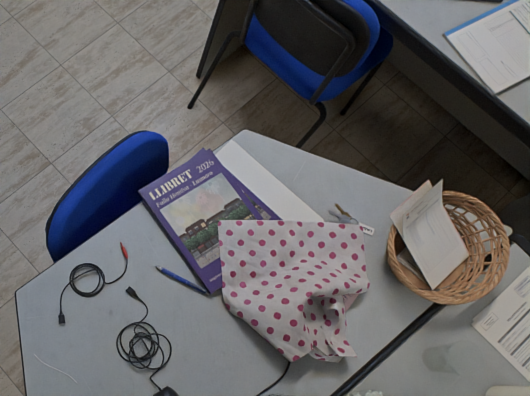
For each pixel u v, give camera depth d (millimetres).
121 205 1114
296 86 1409
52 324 910
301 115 1867
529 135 1040
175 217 950
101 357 896
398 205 982
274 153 1007
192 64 1917
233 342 907
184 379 888
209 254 932
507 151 1584
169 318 916
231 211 955
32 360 893
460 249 938
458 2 1112
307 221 964
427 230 913
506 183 1808
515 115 1040
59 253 978
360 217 974
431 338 914
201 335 909
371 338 913
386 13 1106
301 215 967
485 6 1110
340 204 981
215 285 916
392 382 893
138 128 1842
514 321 924
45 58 1914
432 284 926
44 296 923
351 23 1083
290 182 991
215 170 977
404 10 1104
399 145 1841
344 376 894
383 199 985
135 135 961
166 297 926
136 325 893
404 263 941
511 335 917
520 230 1496
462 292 938
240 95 1885
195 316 918
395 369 899
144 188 964
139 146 962
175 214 952
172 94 1882
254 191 979
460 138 1853
